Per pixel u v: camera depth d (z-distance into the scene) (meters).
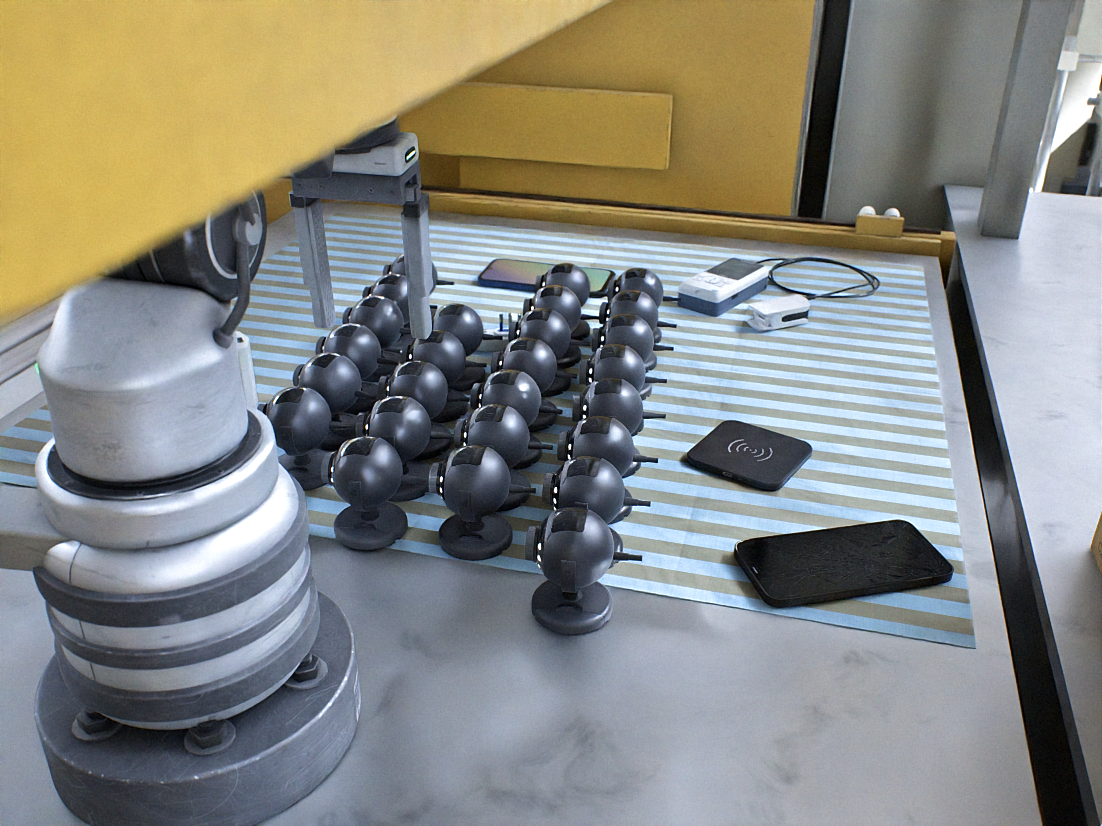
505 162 1.589
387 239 1.404
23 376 1.042
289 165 0.203
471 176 1.614
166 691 0.520
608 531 0.681
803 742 0.608
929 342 1.116
